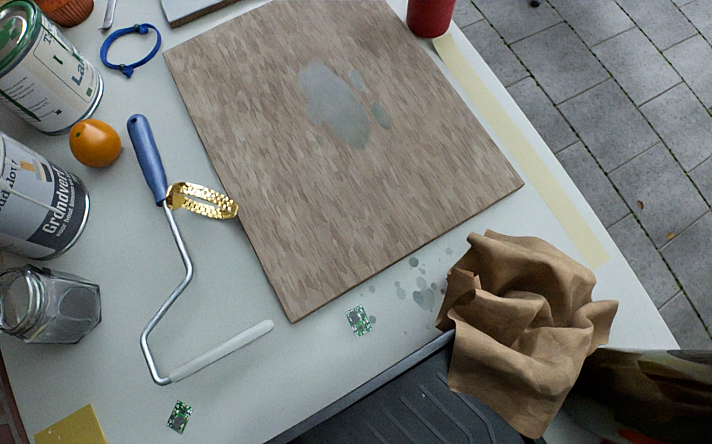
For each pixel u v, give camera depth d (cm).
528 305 27.1
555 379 24.7
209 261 35.8
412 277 35.5
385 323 34.2
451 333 28.8
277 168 37.4
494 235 36.2
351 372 33.0
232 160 37.6
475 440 27.8
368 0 44.0
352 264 34.6
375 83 40.4
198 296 34.8
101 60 42.0
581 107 133.6
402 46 41.9
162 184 36.3
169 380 30.6
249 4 45.3
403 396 29.1
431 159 37.8
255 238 35.2
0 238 28.5
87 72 38.7
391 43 42.1
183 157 39.0
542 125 131.1
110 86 41.7
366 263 34.6
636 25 147.1
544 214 37.5
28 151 30.2
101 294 34.6
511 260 30.5
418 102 39.8
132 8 45.3
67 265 35.4
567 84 136.6
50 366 32.4
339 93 40.0
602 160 127.4
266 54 41.5
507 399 26.8
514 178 37.3
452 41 43.2
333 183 37.0
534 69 138.3
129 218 36.9
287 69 40.9
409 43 42.1
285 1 43.9
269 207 36.2
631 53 142.0
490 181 37.2
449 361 29.4
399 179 37.2
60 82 35.0
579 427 31.5
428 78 40.7
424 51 41.8
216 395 32.2
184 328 33.9
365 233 35.5
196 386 32.4
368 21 43.0
